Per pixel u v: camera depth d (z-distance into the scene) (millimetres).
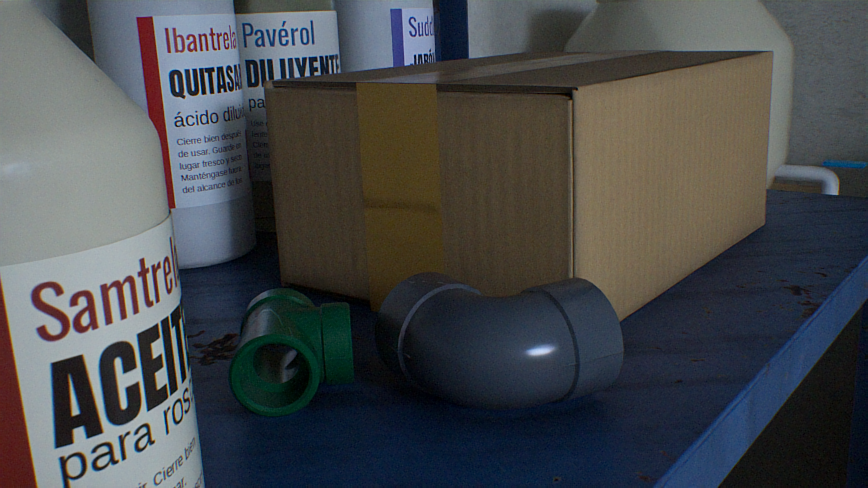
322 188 446
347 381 347
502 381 304
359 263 442
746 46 847
